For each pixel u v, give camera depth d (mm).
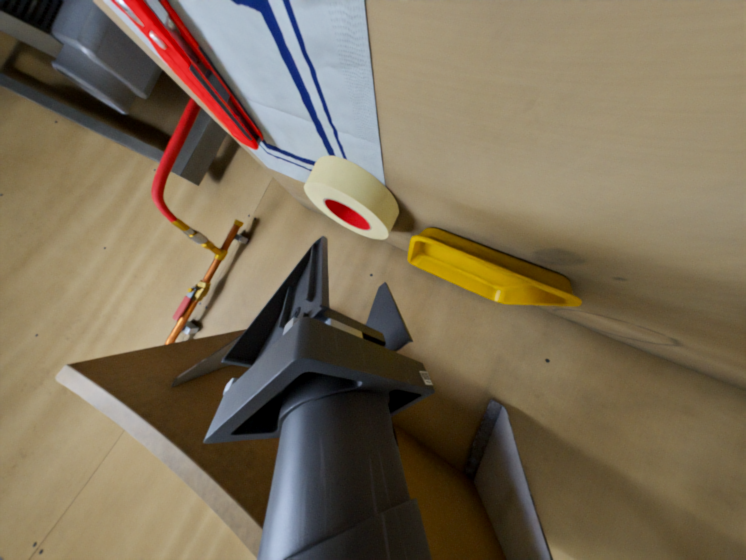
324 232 473
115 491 469
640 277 167
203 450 202
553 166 110
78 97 676
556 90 83
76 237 604
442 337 393
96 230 597
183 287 522
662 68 72
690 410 324
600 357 346
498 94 91
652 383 333
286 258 481
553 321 364
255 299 480
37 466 510
